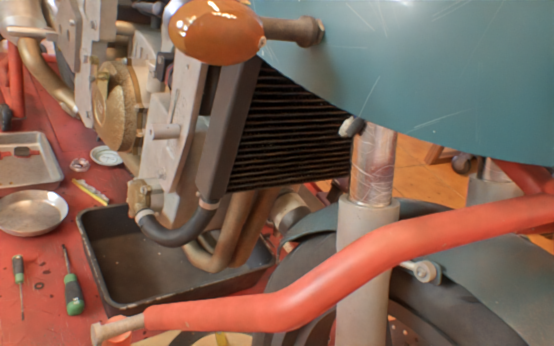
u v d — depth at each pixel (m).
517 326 0.383
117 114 0.805
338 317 0.463
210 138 0.589
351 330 0.450
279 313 0.304
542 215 0.380
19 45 1.171
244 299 0.346
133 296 1.051
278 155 0.653
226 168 0.599
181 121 0.634
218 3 0.288
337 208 0.584
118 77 0.806
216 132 0.574
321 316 0.654
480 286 0.410
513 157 0.292
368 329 0.446
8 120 1.376
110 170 1.393
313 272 0.305
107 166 1.405
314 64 0.341
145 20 1.058
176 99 0.639
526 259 0.422
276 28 0.311
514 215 0.360
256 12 0.385
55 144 1.427
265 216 0.790
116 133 0.821
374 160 0.417
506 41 0.275
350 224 0.429
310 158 0.689
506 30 0.274
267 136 0.619
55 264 1.075
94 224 1.129
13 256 1.044
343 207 0.435
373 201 0.424
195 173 0.701
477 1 0.276
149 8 0.637
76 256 1.106
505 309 0.393
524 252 0.430
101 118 0.855
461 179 2.422
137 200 0.744
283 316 0.303
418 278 0.434
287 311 0.301
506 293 0.400
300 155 0.673
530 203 0.378
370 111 0.321
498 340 0.405
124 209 1.155
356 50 0.317
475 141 0.296
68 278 1.026
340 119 0.666
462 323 0.426
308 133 0.649
